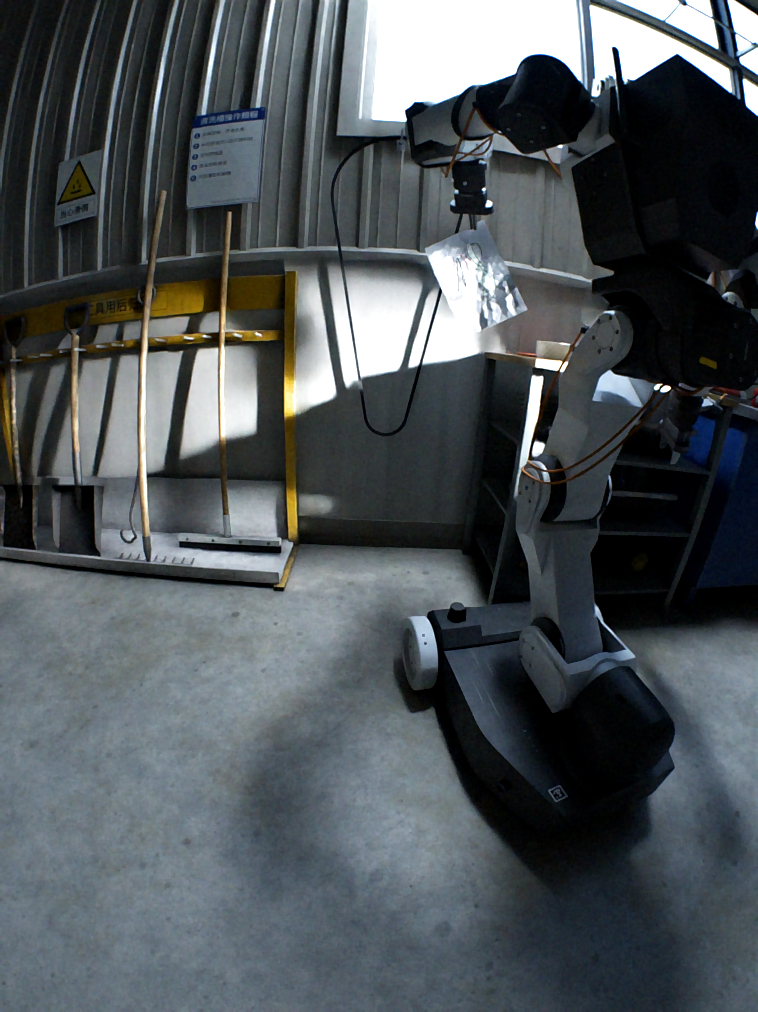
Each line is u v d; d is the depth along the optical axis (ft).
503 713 2.595
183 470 5.387
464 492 5.609
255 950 1.430
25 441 5.067
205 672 3.457
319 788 2.528
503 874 1.936
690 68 0.788
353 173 3.886
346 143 3.705
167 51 2.822
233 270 4.312
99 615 3.963
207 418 5.095
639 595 4.924
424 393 5.037
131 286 4.282
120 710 2.880
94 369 4.708
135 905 1.506
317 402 5.060
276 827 2.208
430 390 5.021
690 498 4.514
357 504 5.658
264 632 4.065
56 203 3.602
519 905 1.728
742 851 1.677
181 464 5.350
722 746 2.601
